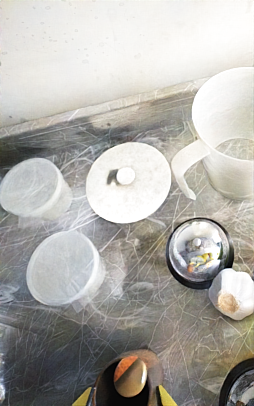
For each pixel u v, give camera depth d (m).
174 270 0.356
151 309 0.342
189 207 0.396
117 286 0.356
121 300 0.348
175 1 0.328
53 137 0.410
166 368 0.315
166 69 0.411
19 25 0.305
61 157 0.445
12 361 0.326
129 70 0.395
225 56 0.419
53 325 0.340
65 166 0.438
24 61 0.343
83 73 0.380
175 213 0.394
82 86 0.398
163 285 0.353
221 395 0.299
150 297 0.348
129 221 0.381
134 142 0.437
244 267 0.357
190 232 0.338
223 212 0.390
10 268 0.373
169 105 0.416
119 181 0.392
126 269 0.364
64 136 0.414
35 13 0.299
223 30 0.379
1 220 0.404
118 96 0.432
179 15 0.344
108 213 0.388
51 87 0.386
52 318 0.344
